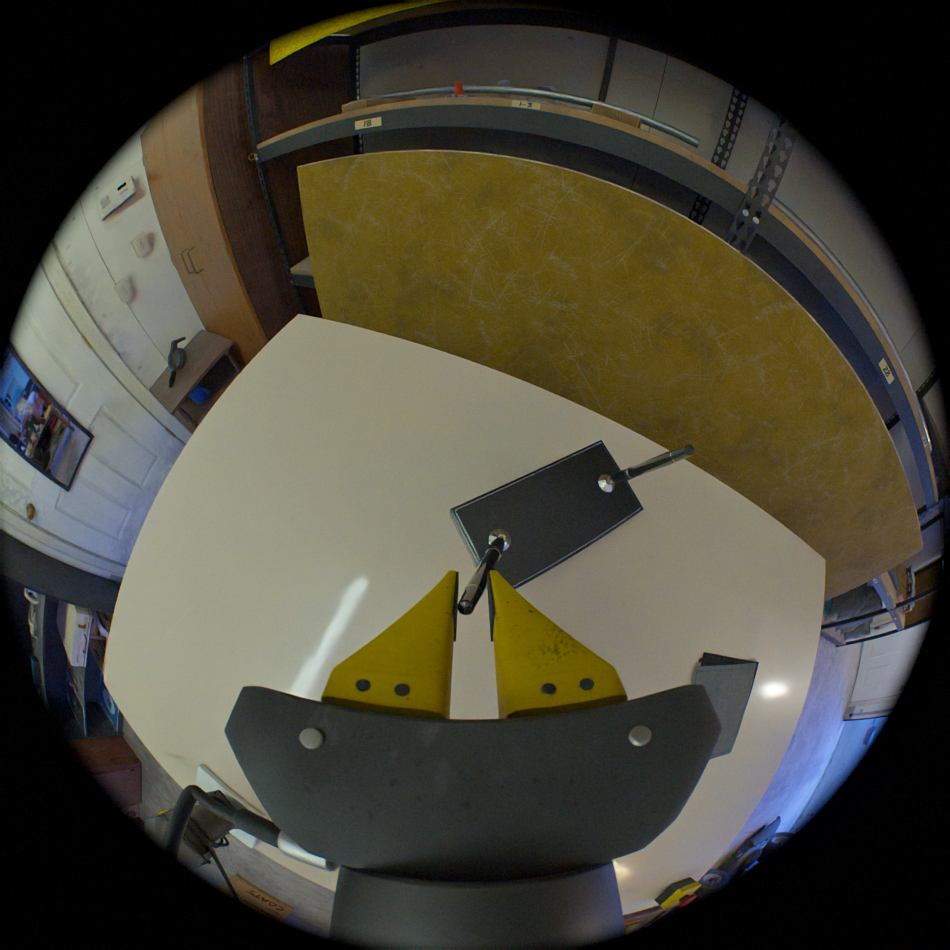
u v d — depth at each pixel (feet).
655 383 1.854
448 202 1.420
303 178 1.392
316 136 1.053
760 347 1.167
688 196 1.484
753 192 0.516
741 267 0.904
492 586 0.444
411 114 0.890
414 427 1.404
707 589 1.146
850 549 1.379
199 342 3.379
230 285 2.362
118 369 2.209
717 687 0.918
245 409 1.412
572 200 1.142
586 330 1.824
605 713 0.179
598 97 0.915
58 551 1.371
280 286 2.863
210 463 1.267
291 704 0.176
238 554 1.101
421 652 0.291
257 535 1.147
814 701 2.481
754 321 1.083
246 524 1.161
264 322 2.964
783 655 0.946
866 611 1.981
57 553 1.359
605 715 0.177
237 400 1.436
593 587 1.151
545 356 2.162
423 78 1.091
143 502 3.559
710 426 1.828
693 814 0.562
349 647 1.004
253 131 0.851
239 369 3.826
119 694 0.573
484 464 1.347
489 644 1.048
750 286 0.948
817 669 2.909
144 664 0.751
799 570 1.174
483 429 1.419
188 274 2.401
